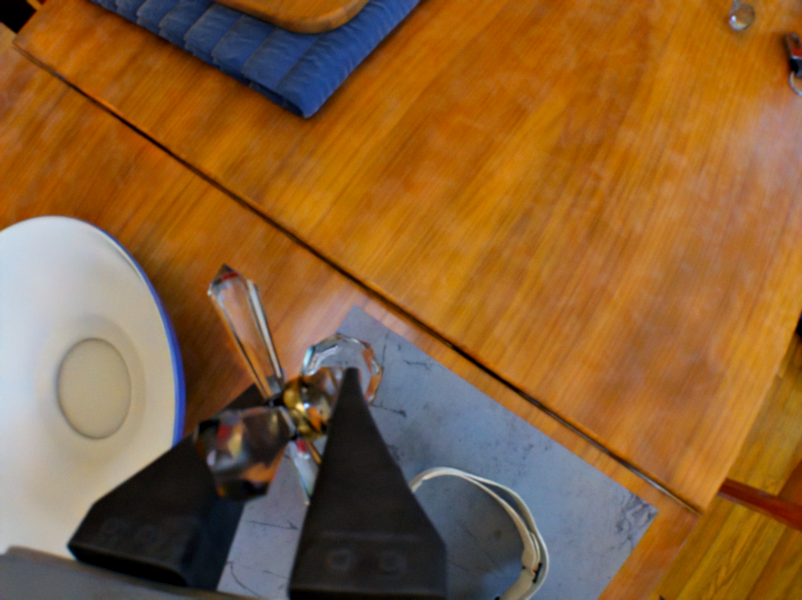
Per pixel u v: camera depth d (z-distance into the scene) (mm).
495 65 404
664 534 341
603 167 386
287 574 349
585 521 346
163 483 92
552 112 395
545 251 377
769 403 1061
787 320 360
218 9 387
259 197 393
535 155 390
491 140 393
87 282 352
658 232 376
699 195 380
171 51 421
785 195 377
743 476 1037
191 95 412
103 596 63
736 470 1041
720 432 350
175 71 417
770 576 989
